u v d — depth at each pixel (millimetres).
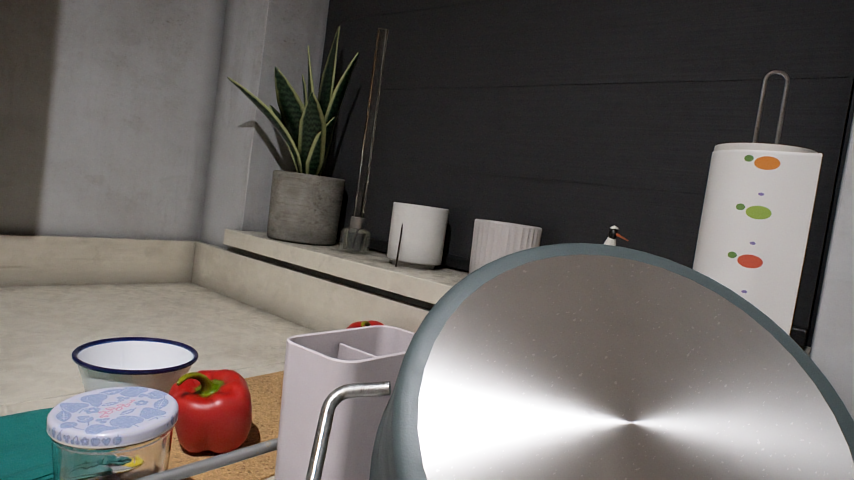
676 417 275
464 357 290
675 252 853
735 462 262
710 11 834
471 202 1094
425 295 920
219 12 1386
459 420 269
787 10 772
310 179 1188
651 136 882
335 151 1349
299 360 422
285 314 1166
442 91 1149
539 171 1003
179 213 1384
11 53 1092
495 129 1065
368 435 427
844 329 596
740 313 314
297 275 1146
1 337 825
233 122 1355
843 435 273
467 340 296
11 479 450
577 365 290
